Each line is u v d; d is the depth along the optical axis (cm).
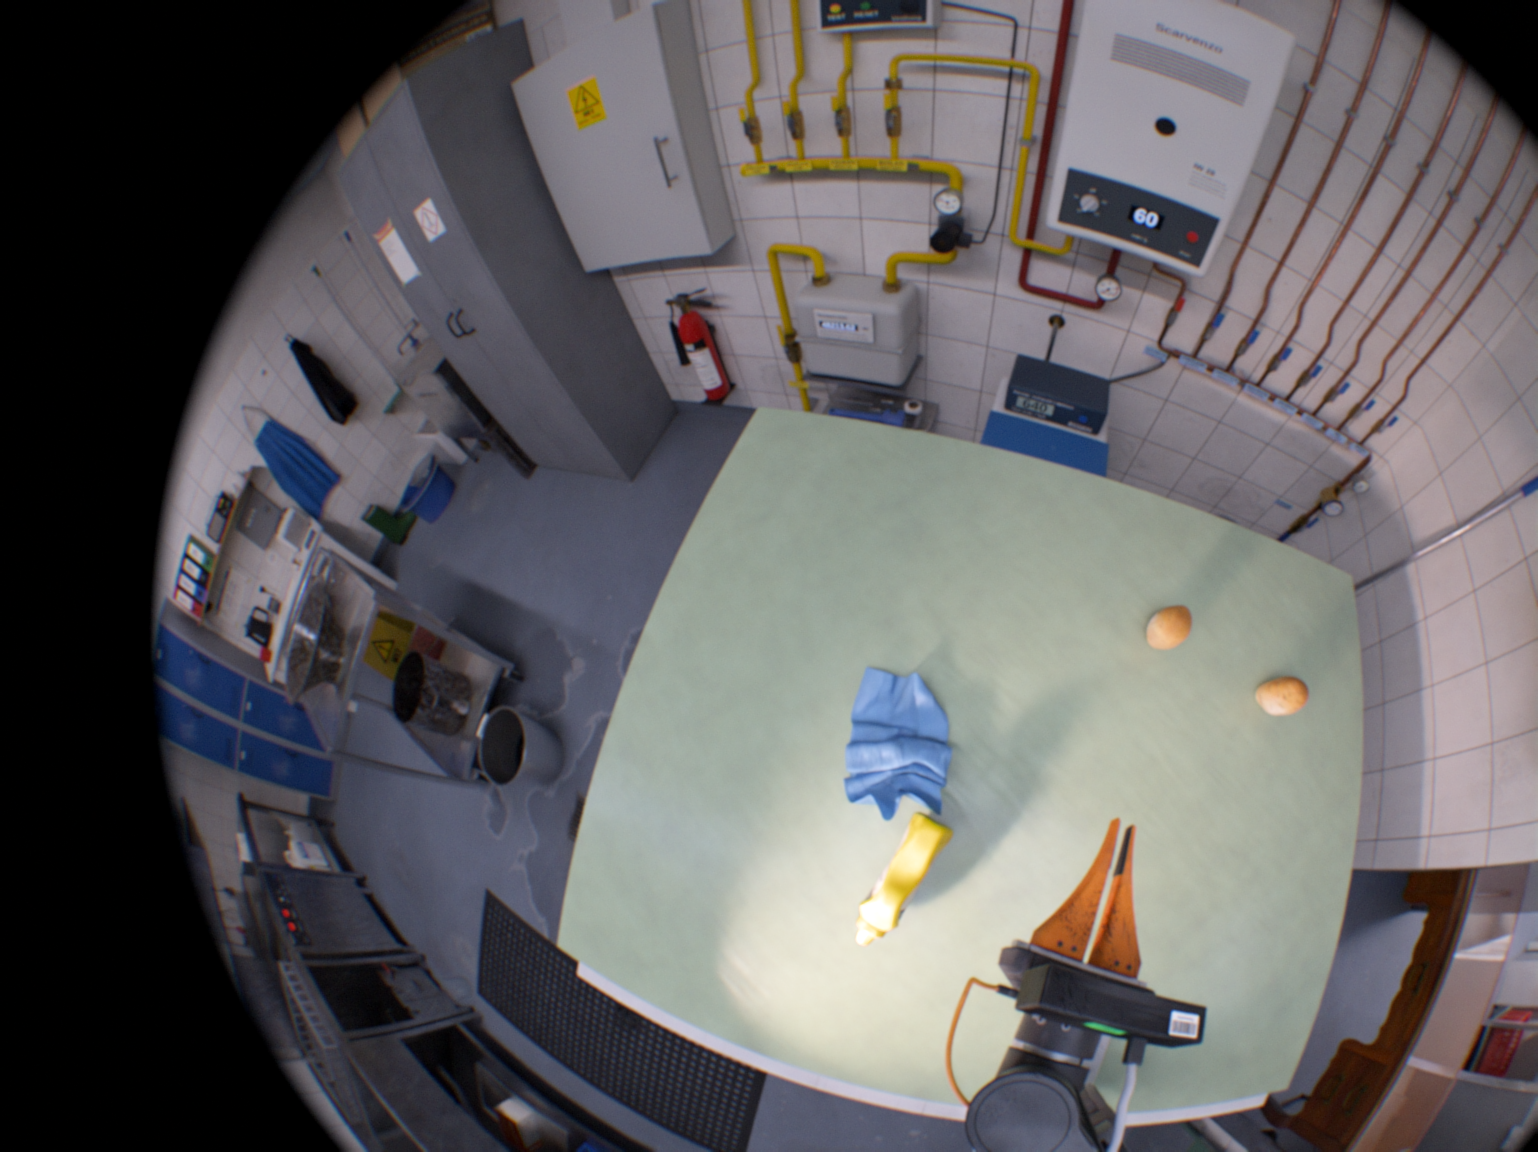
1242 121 35.8
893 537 78.0
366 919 82.5
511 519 180.6
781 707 68.2
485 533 178.1
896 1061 50.8
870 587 74.9
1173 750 67.2
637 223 89.6
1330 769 65.8
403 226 40.2
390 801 126.5
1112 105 43.7
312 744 101.3
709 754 65.4
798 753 66.0
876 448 84.4
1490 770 52.4
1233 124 37.3
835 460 83.3
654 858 59.5
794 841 61.8
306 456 83.9
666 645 70.8
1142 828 63.3
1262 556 79.8
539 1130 68.5
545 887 127.0
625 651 160.0
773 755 65.8
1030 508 80.7
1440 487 80.6
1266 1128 77.6
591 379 138.6
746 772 64.8
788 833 62.1
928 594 74.7
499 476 190.9
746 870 60.0
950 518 79.5
